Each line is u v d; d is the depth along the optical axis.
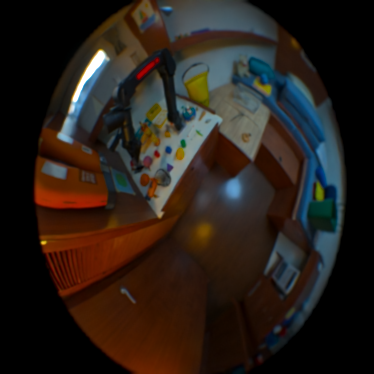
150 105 0.682
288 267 0.510
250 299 0.731
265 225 1.013
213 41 0.382
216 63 0.589
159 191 0.596
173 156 0.602
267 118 0.640
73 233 0.087
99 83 0.249
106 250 0.248
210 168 1.284
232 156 0.839
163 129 0.650
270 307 0.381
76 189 0.111
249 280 0.949
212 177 1.264
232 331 0.516
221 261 1.103
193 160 0.546
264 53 0.401
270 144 0.738
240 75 0.610
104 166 0.285
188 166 0.545
